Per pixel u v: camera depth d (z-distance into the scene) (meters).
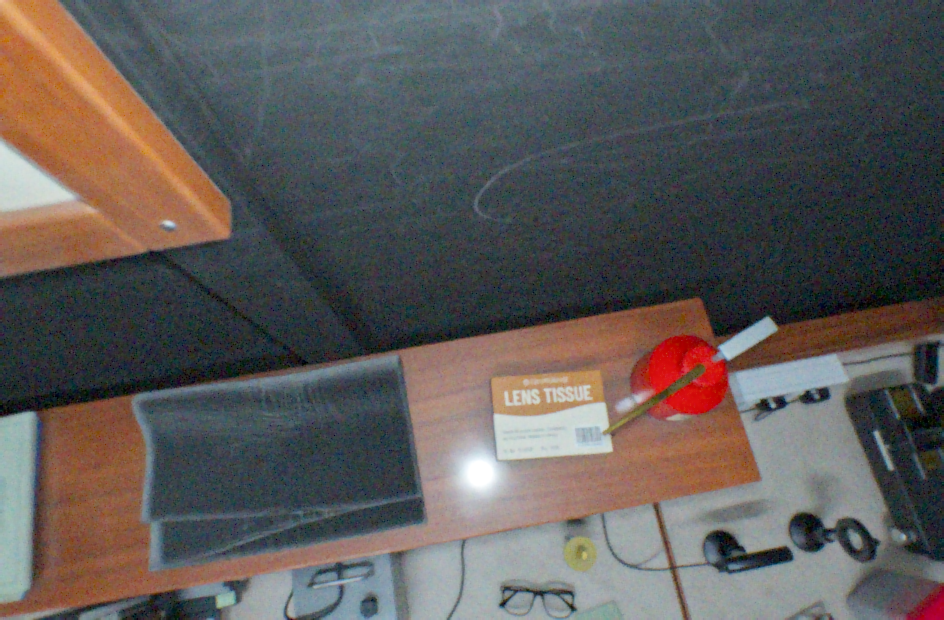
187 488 0.487
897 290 0.828
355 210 0.321
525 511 0.483
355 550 0.475
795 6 0.223
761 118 0.300
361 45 0.205
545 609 0.872
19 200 0.196
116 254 0.232
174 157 0.193
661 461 0.496
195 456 0.497
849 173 0.389
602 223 0.400
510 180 0.319
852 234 0.526
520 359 0.533
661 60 0.241
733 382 0.794
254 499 0.483
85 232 0.212
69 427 0.518
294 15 0.187
